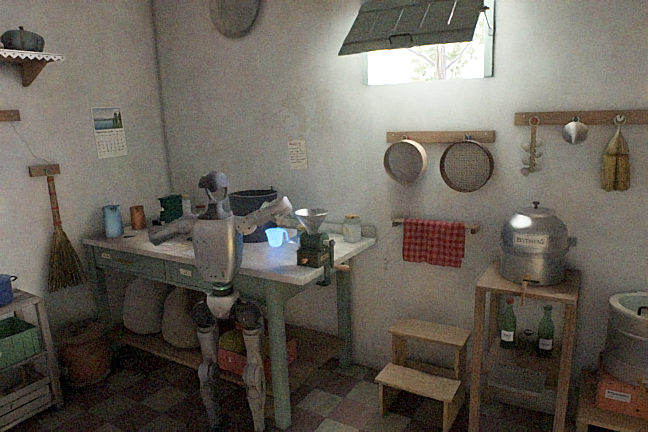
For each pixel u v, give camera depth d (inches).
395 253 100.86
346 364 110.31
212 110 120.06
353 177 102.40
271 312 83.94
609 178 73.83
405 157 95.08
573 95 76.94
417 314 101.12
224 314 79.58
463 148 88.53
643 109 72.11
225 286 79.50
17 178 97.96
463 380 93.44
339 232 106.29
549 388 73.64
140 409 96.59
